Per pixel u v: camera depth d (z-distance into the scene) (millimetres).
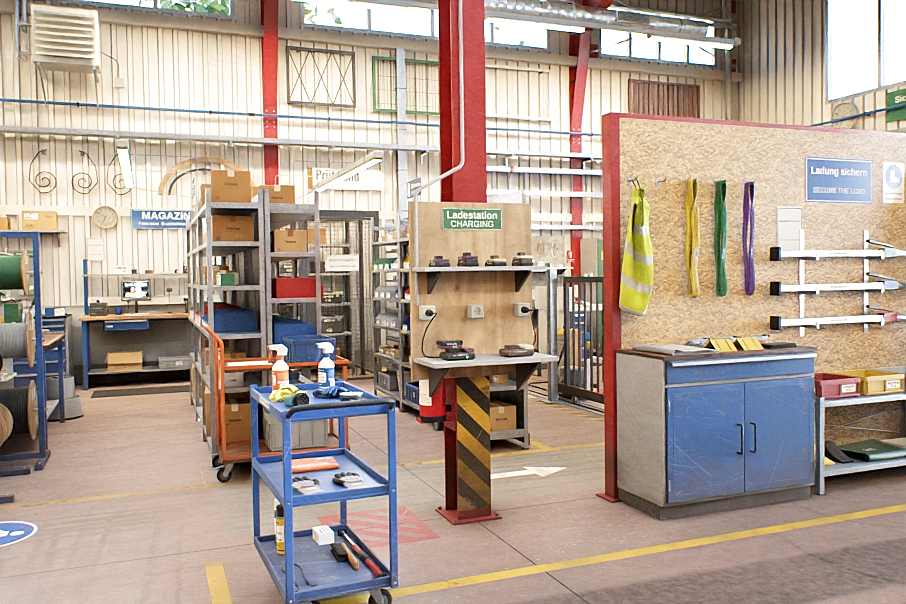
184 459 5854
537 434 6571
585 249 12594
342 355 11371
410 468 5481
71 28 9298
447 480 4457
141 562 3744
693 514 4346
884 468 5293
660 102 13192
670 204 4738
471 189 4263
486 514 4344
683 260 4782
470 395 4290
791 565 3586
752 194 4889
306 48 11004
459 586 3401
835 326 5244
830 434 5251
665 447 4291
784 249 5065
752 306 4985
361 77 11409
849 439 5315
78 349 10107
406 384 7634
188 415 7722
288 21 10977
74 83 10046
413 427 6950
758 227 4986
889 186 5388
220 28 10549
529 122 12386
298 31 10928
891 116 10995
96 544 4007
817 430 4693
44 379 6143
